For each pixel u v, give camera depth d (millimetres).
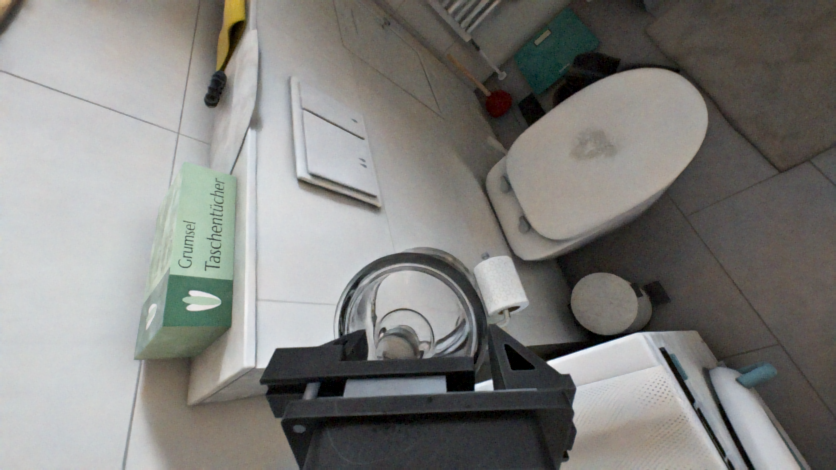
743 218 950
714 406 479
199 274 363
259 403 467
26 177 409
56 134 454
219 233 403
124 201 473
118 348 391
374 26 1121
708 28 1100
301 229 458
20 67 464
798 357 827
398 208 662
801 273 853
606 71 1272
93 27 573
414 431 114
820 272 832
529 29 1550
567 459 162
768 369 513
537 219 887
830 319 806
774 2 999
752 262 918
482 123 1545
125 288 424
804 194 879
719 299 948
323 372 134
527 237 947
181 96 631
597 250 1195
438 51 1533
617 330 892
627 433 335
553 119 917
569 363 400
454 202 871
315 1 877
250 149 459
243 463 421
